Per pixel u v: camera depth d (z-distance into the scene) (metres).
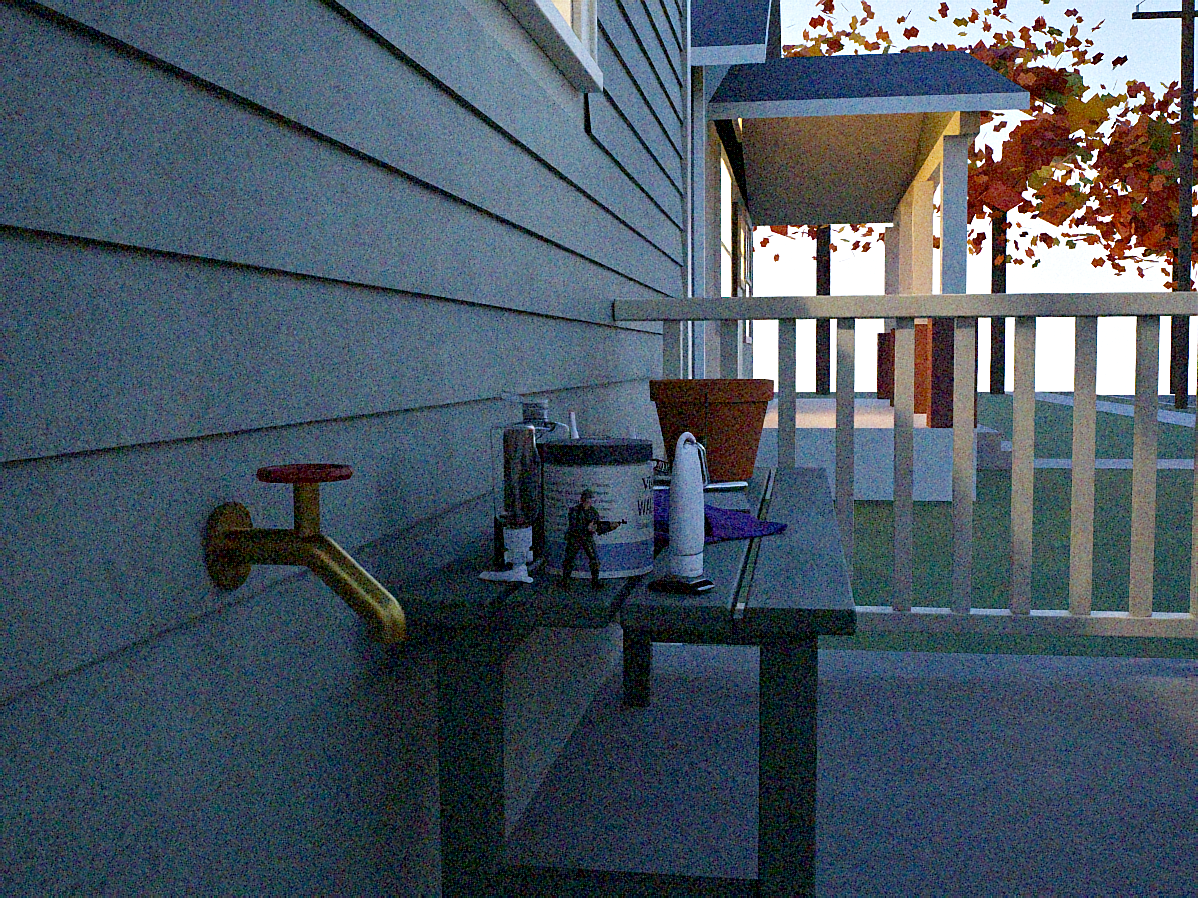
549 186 1.881
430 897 1.281
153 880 0.731
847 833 1.637
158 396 0.729
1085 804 1.728
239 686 0.842
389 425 1.162
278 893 0.915
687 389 1.998
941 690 2.338
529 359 1.736
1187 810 1.697
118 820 0.684
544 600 1.030
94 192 0.660
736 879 1.100
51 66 0.628
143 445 0.727
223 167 0.816
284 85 0.903
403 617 0.800
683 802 1.760
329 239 0.995
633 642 2.241
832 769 1.895
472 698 1.092
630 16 2.706
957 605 2.425
